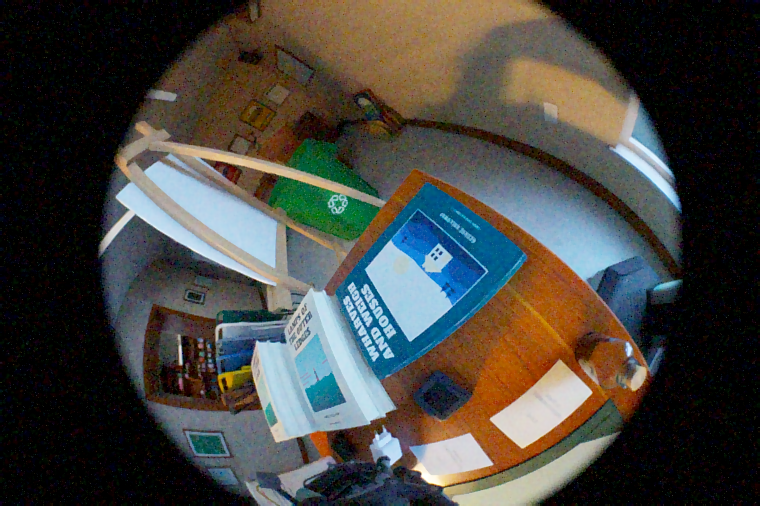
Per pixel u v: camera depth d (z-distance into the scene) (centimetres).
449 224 19.8
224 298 211.7
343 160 214.6
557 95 27.4
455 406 13.3
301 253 220.4
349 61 84.9
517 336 13.7
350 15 31.2
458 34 29.5
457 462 10.1
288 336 30.4
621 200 29.8
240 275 356.9
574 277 11.2
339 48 68.5
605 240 41.5
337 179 107.6
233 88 119.9
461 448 11.1
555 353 10.3
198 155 22.2
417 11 22.8
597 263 43.8
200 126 121.4
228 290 240.6
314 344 24.0
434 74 66.9
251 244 46.8
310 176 48.8
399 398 19.0
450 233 19.5
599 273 37.0
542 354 11.3
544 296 13.1
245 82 126.9
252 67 112.5
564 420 5.7
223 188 42.9
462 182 104.8
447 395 14.4
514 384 11.8
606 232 41.3
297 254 228.9
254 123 194.1
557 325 11.2
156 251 119.6
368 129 174.2
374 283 24.3
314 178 49.3
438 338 16.9
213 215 34.6
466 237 18.2
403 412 17.8
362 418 15.0
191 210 26.2
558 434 5.0
